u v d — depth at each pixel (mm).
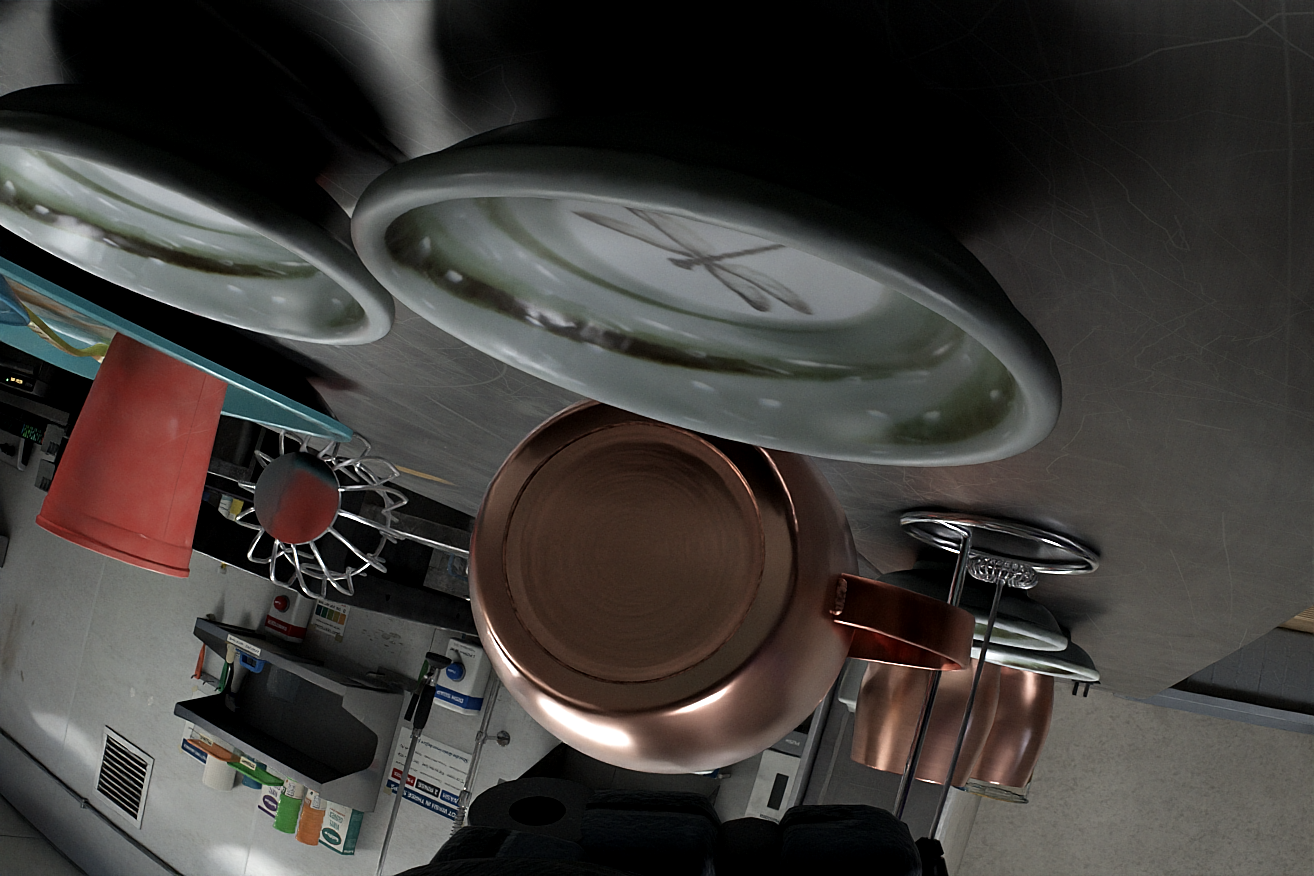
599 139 96
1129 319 136
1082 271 127
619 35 106
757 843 110
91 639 3615
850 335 153
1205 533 239
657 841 108
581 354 173
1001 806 1613
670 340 173
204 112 143
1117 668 692
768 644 197
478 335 163
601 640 204
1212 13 70
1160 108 87
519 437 402
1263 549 236
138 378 358
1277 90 76
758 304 154
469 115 135
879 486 301
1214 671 1221
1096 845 1526
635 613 204
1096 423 185
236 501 3268
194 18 121
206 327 342
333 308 192
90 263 191
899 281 93
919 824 1010
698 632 201
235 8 117
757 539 203
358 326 183
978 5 82
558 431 216
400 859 2807
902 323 141
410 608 1497
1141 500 228
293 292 198
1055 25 81
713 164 93
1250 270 109
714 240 134
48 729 3611
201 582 3424
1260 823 1414
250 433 2632
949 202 121
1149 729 1548
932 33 89
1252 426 158
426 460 587
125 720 3420
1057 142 100
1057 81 89
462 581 2949
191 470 374
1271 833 1400
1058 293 136
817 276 136
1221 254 109
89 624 3641
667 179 89
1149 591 345
